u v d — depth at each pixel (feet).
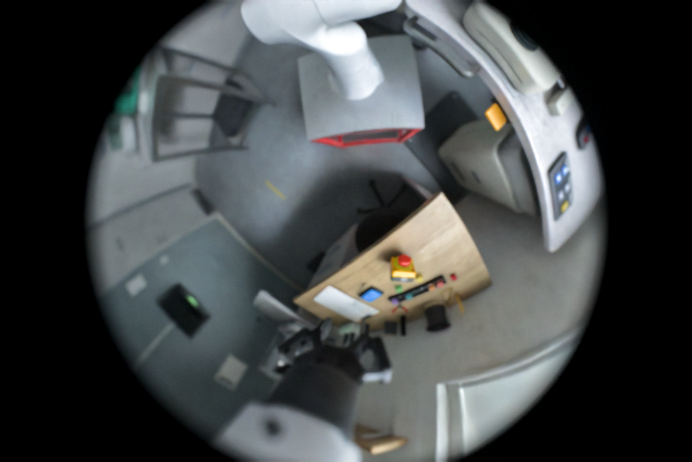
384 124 1.248
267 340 3.915
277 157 3.626
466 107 1.836
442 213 1.043
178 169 3.859
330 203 3.953
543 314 0.441
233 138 3.084
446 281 1.373
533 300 0.629
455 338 1.197
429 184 3.033
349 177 3.469
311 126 1.419
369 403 1.132
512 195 1.051
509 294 0.953
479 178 1.629
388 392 1.158
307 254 5.222
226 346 2.782
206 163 4.427
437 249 1.212
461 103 1.833
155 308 1.658
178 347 1.582
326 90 1.170
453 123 2.128
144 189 2.432
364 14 0.216
